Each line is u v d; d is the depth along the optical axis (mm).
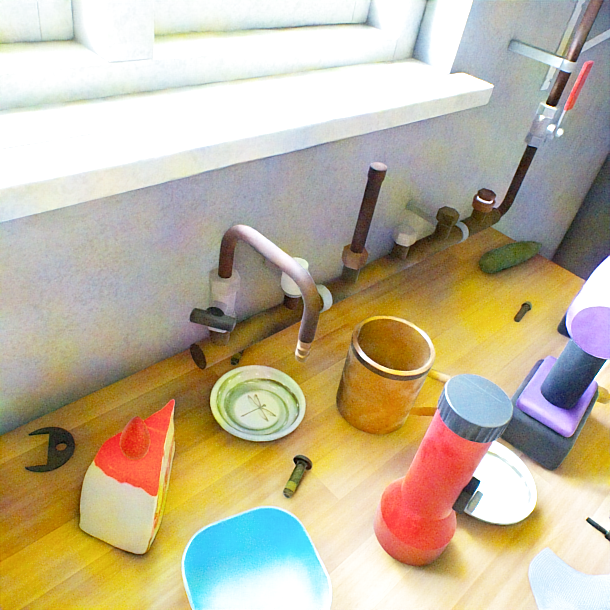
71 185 372
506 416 391
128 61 470
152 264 533
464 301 801
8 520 458
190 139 435
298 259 552
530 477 549
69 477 496
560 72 729
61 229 444
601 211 1445
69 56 455
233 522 447
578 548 524
